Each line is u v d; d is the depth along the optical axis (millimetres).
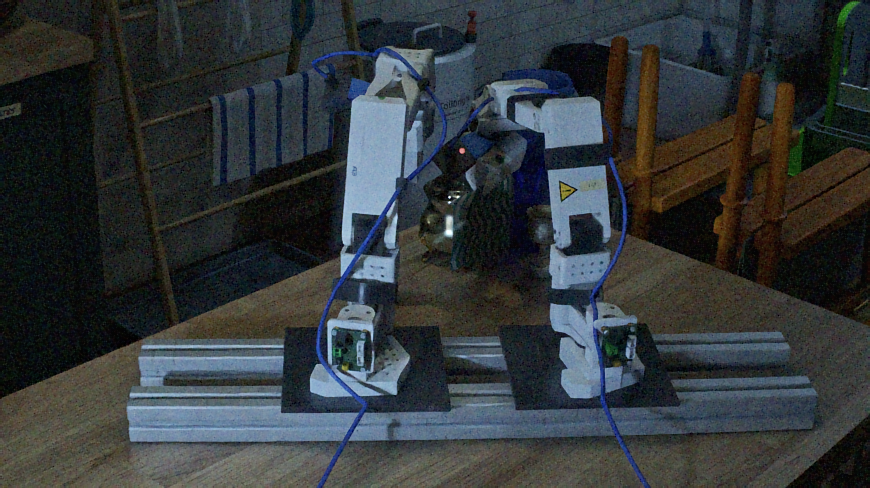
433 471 1255
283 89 3223
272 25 3664
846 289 2001
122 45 2883
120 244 3514
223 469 1247
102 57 3279
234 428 1282
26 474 1224
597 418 1312
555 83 4404
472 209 1568
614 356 1274
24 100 2433
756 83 1665
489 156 1511
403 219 3694
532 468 1263
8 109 2412
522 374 1328
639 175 1824
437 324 1513
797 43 4859
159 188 3553
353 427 1229
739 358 1396
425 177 3649
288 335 1386
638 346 1384
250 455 1270
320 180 4002
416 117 1457
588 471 1260
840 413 1358
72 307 2683
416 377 1318
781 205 1696
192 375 1367
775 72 4386
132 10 3299
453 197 1598
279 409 1275
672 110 4631
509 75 4375
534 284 1609
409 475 1248
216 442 1287
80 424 1306
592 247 1319
